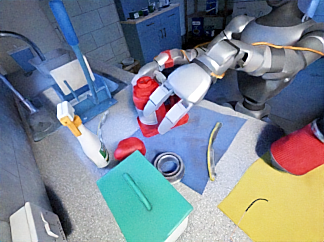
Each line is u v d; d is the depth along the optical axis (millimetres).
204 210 348
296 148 313
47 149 593
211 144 456
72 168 504
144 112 374
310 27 430
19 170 408
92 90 538
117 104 724
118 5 2236
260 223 312
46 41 1529
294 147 316
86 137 415
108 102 732
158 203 271
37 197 392
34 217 259
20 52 1252
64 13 337
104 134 592
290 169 335
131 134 564
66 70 596
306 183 347
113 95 791
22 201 327
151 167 325
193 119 558
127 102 720
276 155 350
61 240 281
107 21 2300
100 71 1046
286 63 354
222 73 333
